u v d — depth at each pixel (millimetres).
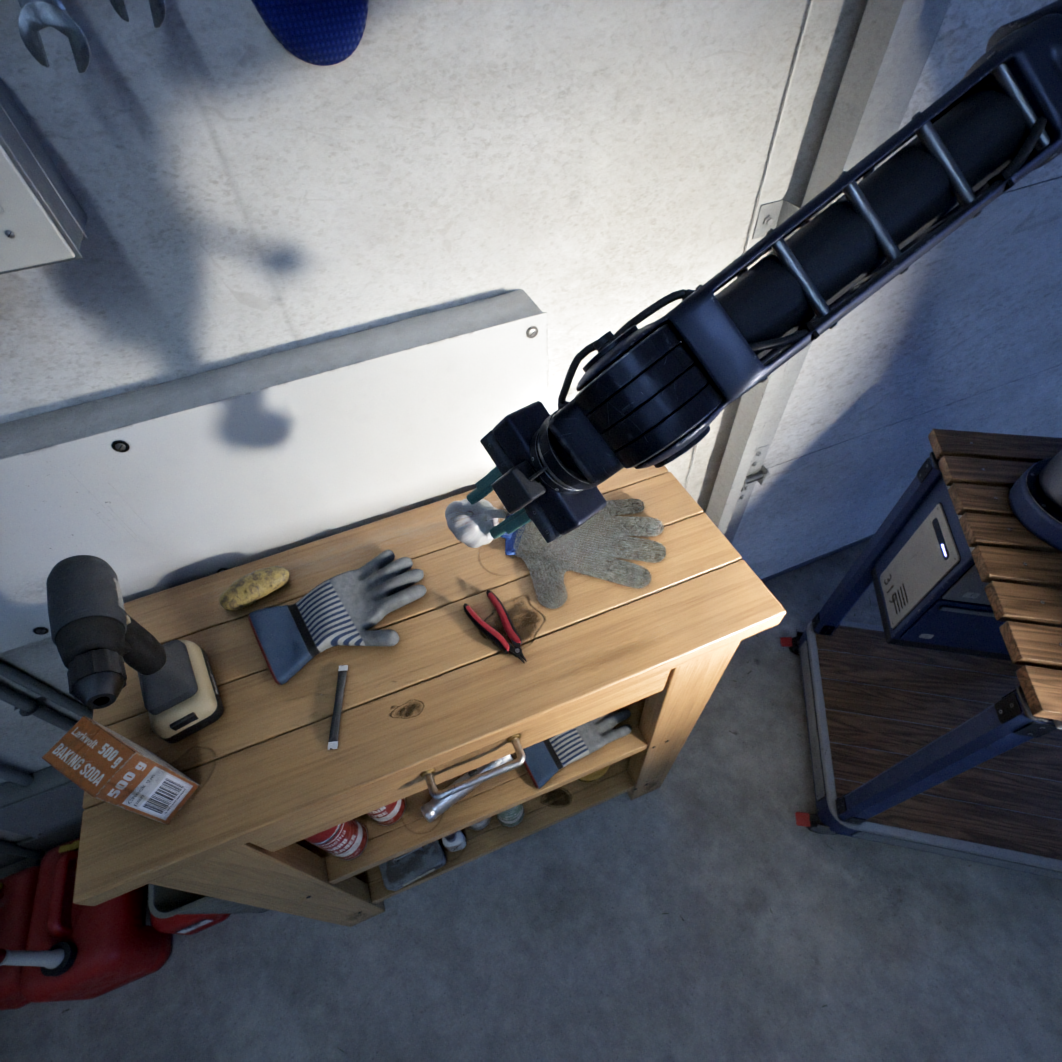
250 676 727
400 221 674
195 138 550
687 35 645
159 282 626
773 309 362
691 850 1350
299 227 639
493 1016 1177
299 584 817
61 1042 1195
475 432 852
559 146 679
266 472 763
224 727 684
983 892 1262
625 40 625
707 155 757
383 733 668
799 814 1344
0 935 1179
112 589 573
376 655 735
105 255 590
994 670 1423
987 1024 1125
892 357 1168
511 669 711
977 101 361
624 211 771
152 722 647
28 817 1195
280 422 716
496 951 1247
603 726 1086
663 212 794
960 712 1361
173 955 1279
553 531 484
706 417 368
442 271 738
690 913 1270
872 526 1811
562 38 602
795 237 372
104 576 578
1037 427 1726
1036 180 948
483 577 805
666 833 1378
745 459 1172
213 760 662
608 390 360
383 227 672
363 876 1238
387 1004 1200
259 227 624
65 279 593
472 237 720
